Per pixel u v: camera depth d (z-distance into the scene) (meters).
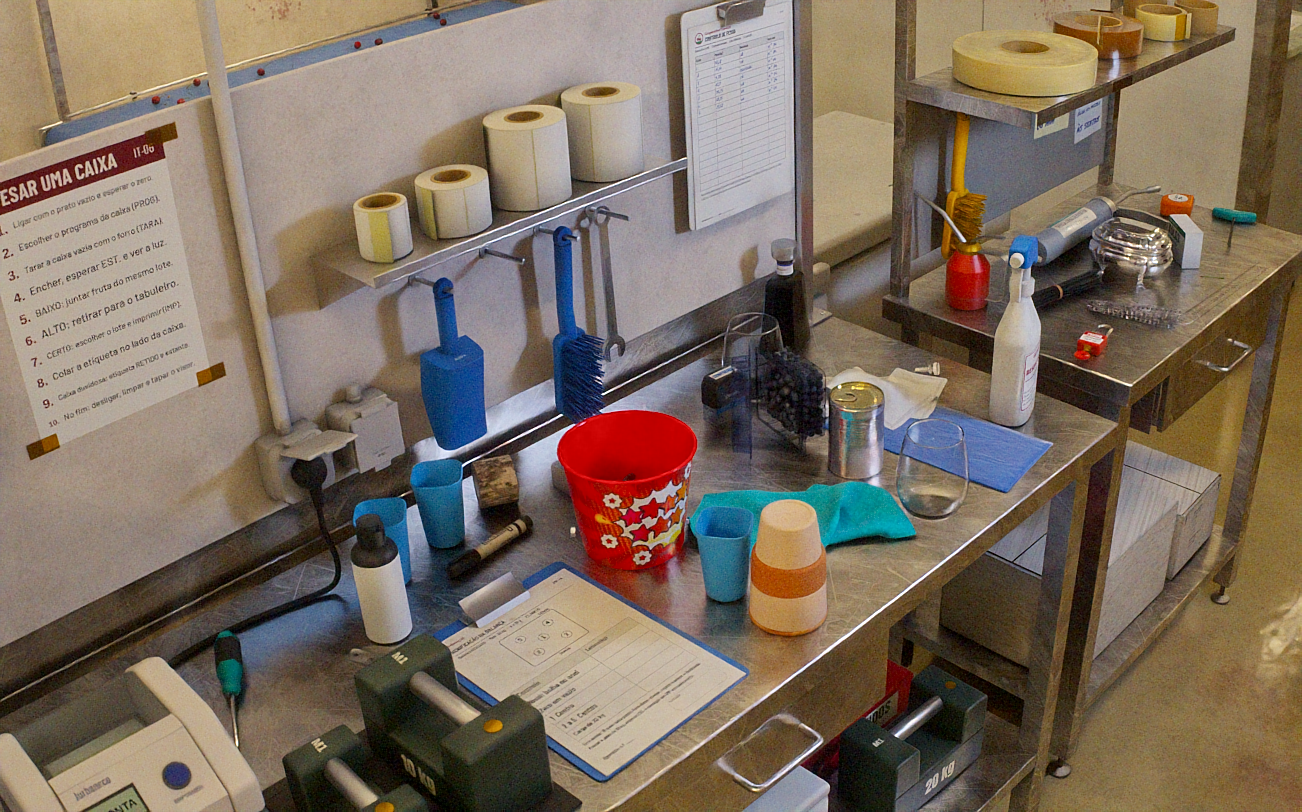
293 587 1.661
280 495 1.571
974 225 2.285
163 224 1.398
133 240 1.379
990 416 1.925
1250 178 3.474
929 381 2.036
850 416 1.766
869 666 1.621
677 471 1.606
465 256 1.711
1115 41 2.184
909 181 2.199
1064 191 3.946
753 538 1.694
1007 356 1.860
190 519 1.542
